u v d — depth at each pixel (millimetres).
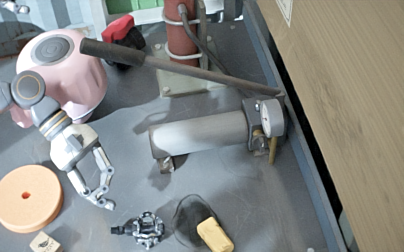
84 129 867
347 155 684
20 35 2551
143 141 1057
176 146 972
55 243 881
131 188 983
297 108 1201
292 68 884
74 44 954
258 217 930
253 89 920
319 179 907
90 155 1039
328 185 1057
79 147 833
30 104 827
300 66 835
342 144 698
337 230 838
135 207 955
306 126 1142
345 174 703
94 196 858
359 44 582
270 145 982
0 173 1016
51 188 962
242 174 994
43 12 2441
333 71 686
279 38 934
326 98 734
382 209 588
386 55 516
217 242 867
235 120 983
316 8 706
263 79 1158
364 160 626
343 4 606
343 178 714
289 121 1016
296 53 844
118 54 789
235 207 947
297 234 903
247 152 1028
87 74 945
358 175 654
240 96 1127
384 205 581
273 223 921
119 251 896
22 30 2540
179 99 1129
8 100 815
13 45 2554
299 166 994
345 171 701
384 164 566
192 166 1011
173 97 1132
